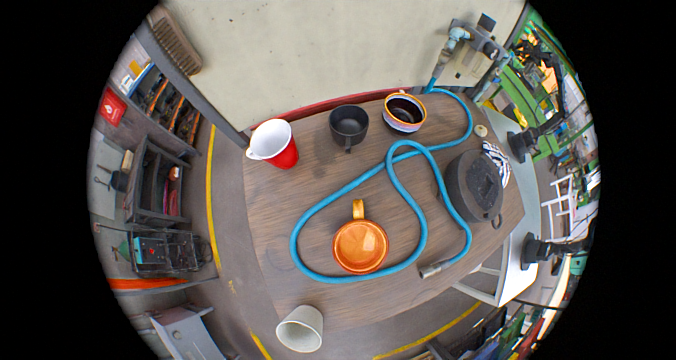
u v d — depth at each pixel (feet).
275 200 1.084
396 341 2.701
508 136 1.616
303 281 0.911
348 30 0.582
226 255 3.568
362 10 0.463
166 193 3.495
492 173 0.866
